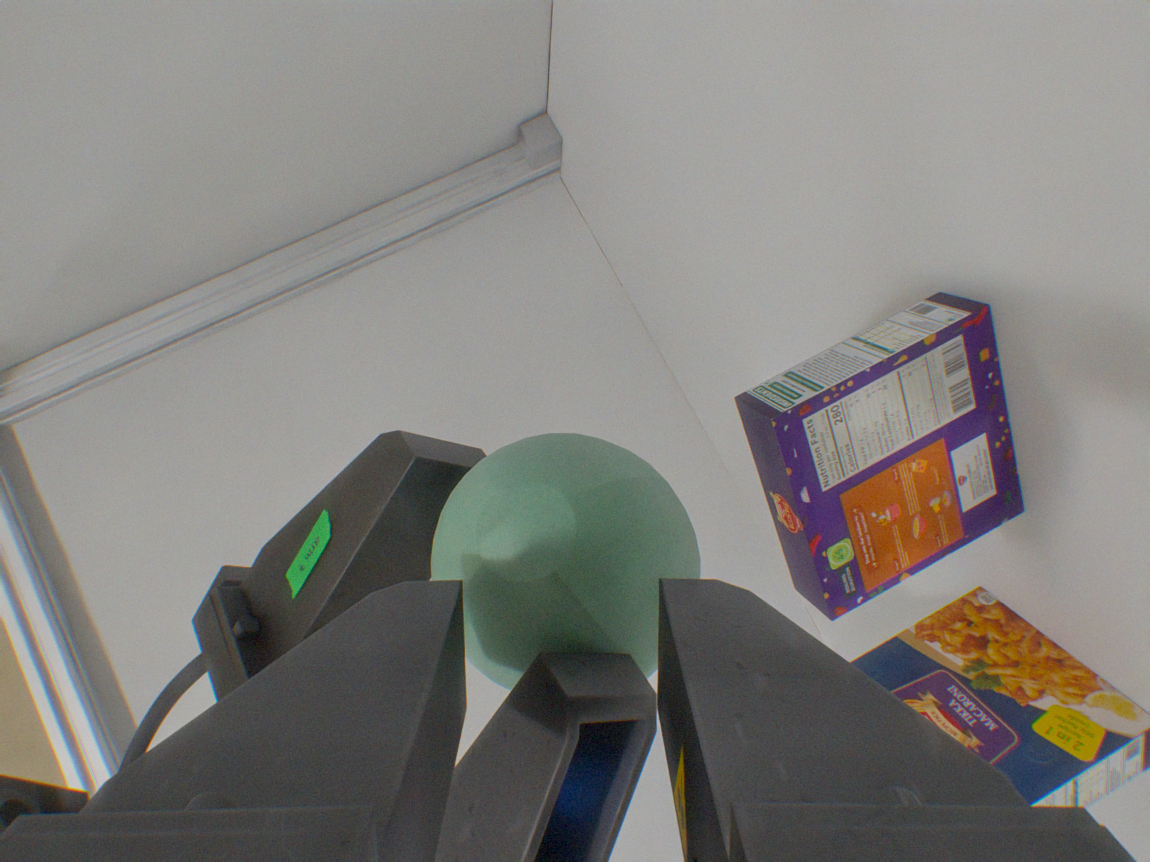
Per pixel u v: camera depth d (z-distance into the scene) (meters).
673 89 0.663
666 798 0.892
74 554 0.912
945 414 0.461
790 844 0.081
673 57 0.639
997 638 0.549
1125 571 0.448
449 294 1.000
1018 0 0.349
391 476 0.201
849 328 0.588
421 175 0.965
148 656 0.893
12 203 0.704
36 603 0.860
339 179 0.896
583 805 0.174
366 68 0.765
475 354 0.986
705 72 0.606
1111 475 0.425
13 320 0.843
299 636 0.215
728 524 0.959
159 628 0.900
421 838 0.114
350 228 0.968
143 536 0.920
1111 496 0.432
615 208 0.910
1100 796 0.489
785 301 0.655
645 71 0.693
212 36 0.651
